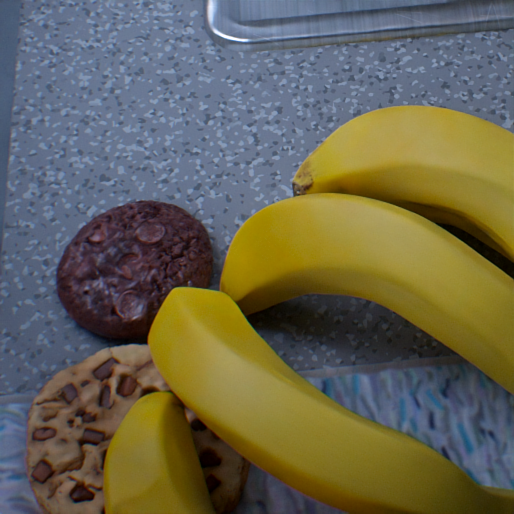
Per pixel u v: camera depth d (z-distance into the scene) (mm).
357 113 659
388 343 585
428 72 673
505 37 686
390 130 568
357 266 531
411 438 501
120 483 501
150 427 513
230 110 662
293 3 699
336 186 575
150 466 502
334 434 491
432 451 495
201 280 594
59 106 666
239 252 573
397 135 565
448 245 523
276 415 494
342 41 685
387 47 683
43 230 623
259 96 667
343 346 585
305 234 545
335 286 543
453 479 494
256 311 588
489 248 613
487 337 513
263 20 692
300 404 496
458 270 518
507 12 690
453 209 554
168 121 659
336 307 596
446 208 557
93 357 569
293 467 489
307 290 560
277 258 556
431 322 522
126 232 602
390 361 580
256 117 659
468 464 550
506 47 682
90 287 588
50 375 579
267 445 491
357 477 486
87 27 696
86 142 652
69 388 558
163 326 536
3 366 581
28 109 665
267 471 502
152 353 534
